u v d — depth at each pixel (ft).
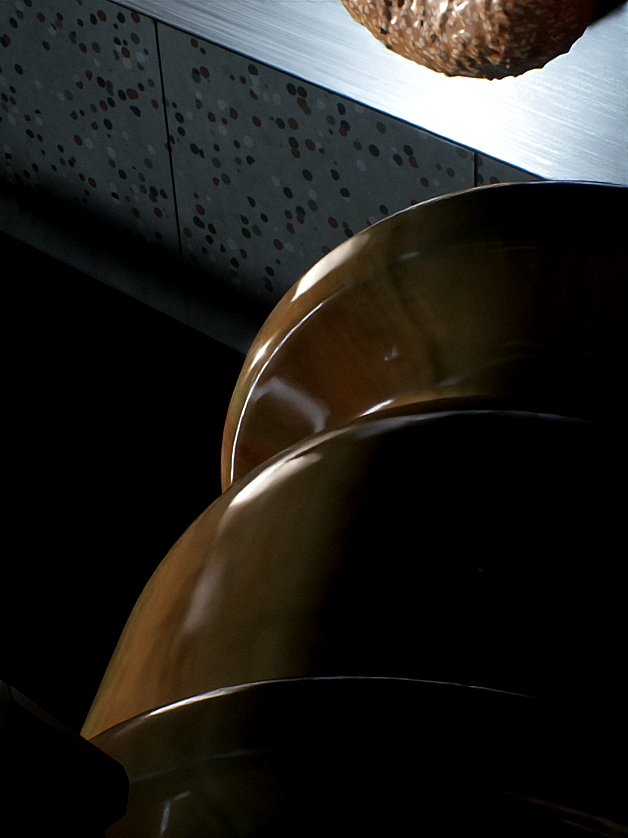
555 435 0.578
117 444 6.556
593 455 0.570
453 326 0.685
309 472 0.593
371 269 0.690
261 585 0.560
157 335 6.950
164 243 7.533
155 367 6.827
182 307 7.408
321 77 1.914
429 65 1.700
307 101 6.579
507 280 0.672
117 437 6.581
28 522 6.315
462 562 0.538
